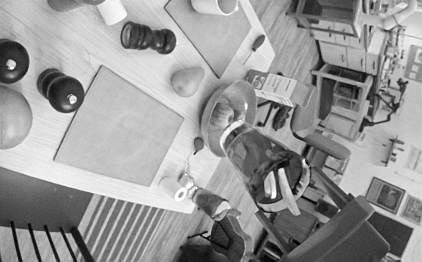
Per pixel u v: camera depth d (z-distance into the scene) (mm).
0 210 615
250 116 878
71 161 483
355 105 4379
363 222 223
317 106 3625
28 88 378
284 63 2658
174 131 690
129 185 636
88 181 537
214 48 696
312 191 4239
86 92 466
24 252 1123
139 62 539
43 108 411
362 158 4009
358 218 225
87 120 484
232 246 2152
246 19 757
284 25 2397
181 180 759
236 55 792
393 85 3811
